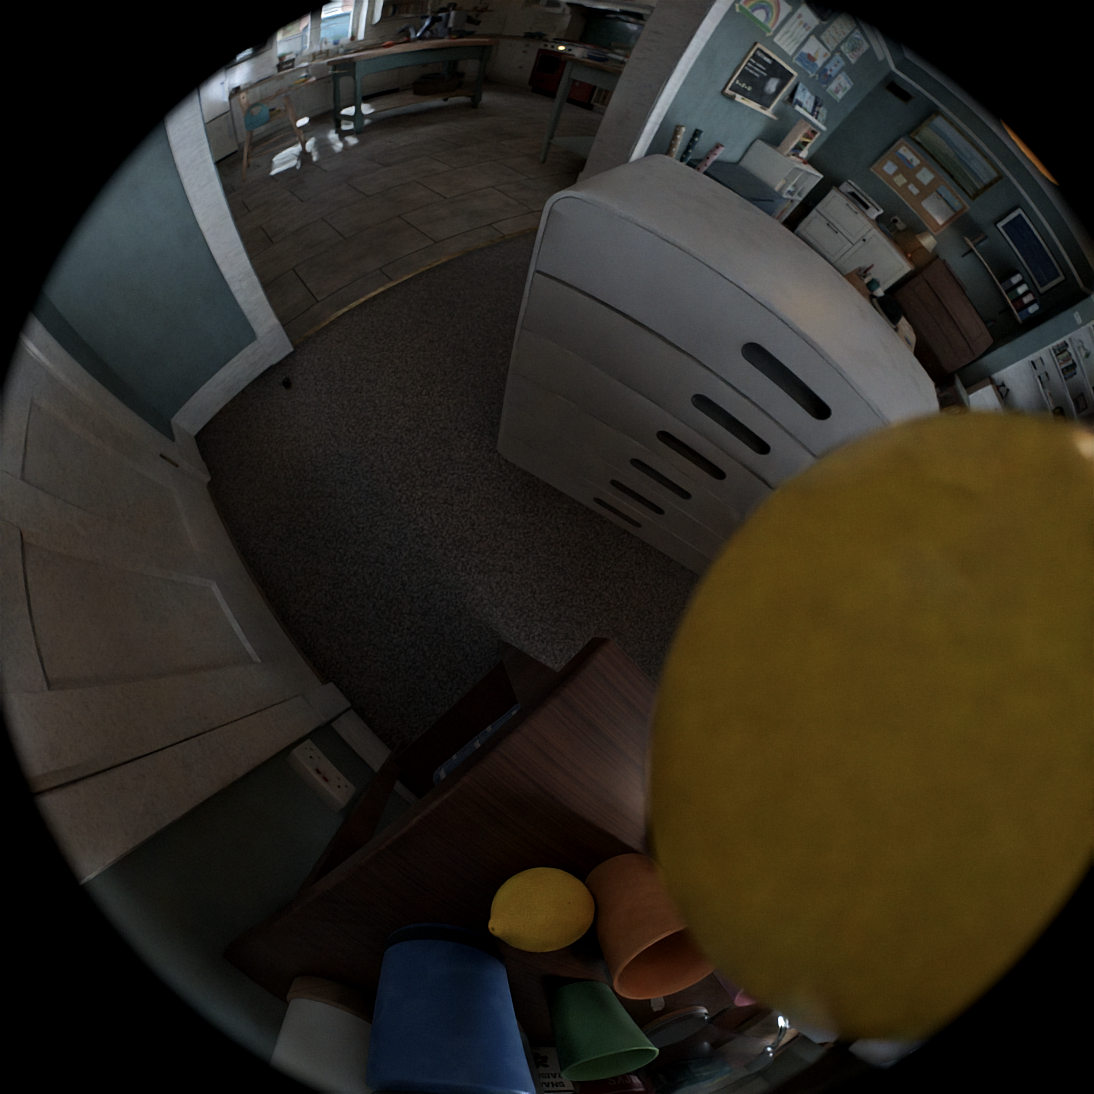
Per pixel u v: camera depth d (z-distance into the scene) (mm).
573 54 1358
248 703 496
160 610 380
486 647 1027
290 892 239
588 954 169
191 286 433
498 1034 67
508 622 1057
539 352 627
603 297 457
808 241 2268
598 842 194
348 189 1171
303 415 978
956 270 1434
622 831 199
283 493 926
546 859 183
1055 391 1128
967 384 1978
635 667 222
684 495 858
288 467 942
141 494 437
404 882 155
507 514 1112
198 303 500
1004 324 1327
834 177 1673
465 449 1111
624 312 468
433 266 1202
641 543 1210
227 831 231
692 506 870
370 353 1075
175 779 201
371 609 957
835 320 394
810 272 415
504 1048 57
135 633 283
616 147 1126
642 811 205
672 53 475
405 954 114
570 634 1098
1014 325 1224
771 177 1452
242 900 159
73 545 171
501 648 986
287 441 951
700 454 685
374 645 941
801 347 375
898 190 1286
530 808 189
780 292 360
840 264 2184
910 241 1628
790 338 373
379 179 1235
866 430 418
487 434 1139
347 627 927
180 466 675
